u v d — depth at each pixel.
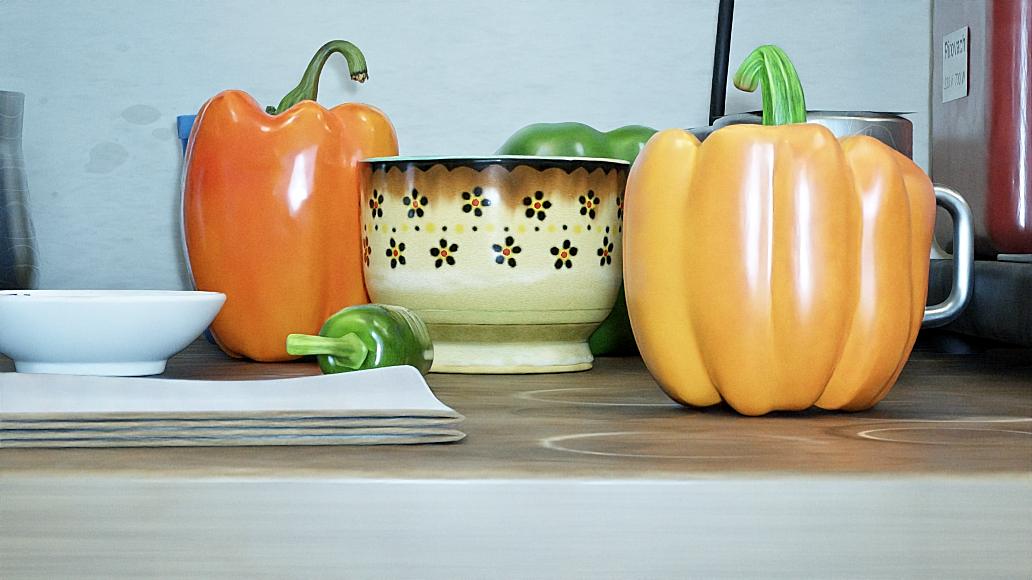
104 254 1.094
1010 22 0.885
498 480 0.478
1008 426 0.597
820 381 0.614
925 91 1.097
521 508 0.478
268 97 1.094
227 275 0.870
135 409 0.533
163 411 0.529
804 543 0.479
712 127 0.902
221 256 0.870
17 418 0.519
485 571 0.478
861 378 0.621
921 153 1.097
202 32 1.093
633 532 0.478
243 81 1.093
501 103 1.095
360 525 0.478
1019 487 0.479
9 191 0.997
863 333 0.617
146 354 0.784
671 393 0.639
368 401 0.560
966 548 0.479
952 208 0.840
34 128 1.093
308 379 0.627
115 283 1.095
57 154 1.093
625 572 0.478
